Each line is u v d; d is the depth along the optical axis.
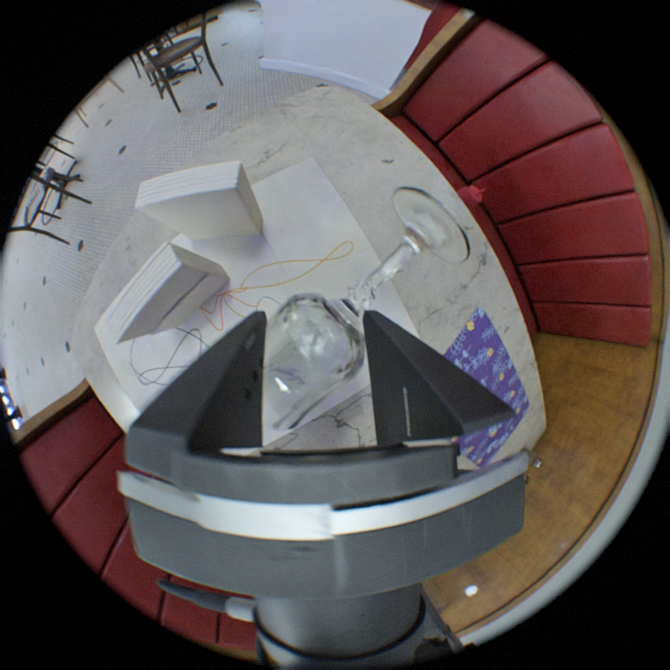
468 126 0.373
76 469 0.185
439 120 0.423
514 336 0.337
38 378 0.561
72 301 0.681
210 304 0.239
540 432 0.433
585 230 0.289
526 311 0.701
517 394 0.362
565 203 0.304
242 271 0.242
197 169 0.108
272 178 0.230
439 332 0.300
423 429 0.058
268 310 0.254
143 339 0.224
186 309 0.199
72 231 0.592
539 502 0.286
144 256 0.210
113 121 0.453
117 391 0.220
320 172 0.240
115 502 0.241
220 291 0.240
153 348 0.229
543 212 0.398
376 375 0.107
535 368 0.370
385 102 0.422
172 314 0.174
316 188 0.243
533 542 0.199
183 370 0.057
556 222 0.372
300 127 0.223
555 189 0.303
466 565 0.279
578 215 0.284
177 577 0.193
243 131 0.208
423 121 0.466
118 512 0.224
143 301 0.114
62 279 0.622
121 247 0.197
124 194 0.692
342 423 0.291
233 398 0.065
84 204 0.587
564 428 0.382
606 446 0.204
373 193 0.257
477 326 0.311
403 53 0.448
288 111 0.214
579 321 0.476
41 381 0.580
